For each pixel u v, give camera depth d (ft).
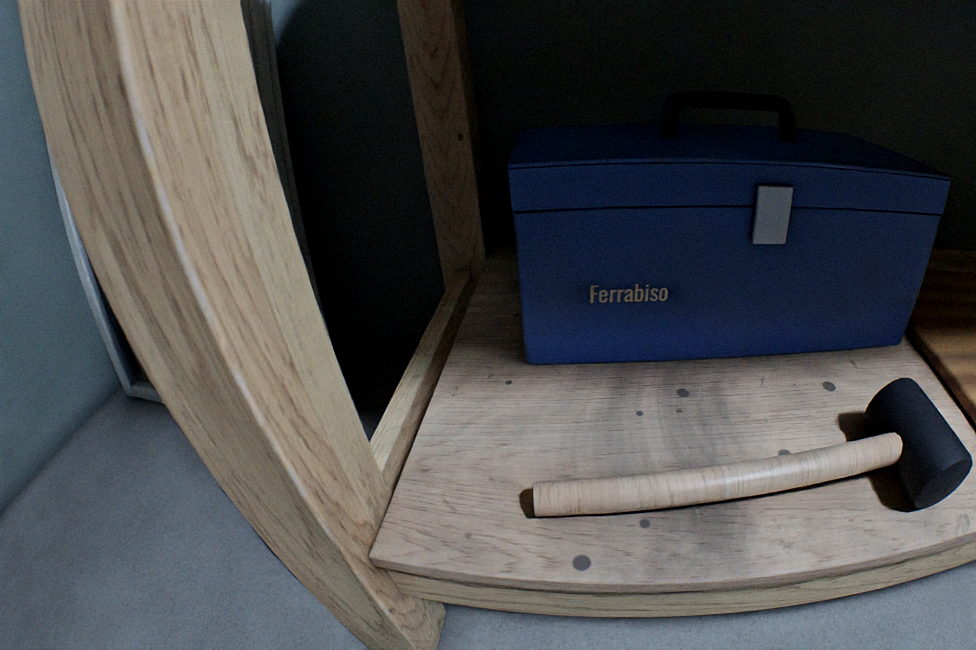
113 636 1.207
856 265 0.985
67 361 2.470
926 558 0.601
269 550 1.678
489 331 1.543
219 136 0.480
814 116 1.665
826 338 1.123
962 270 1.369
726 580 0.668
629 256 1.111
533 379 1.290
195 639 1.268
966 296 1.123
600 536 0.818
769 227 0.972
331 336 3.071
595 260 1.133
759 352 1.192
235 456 0.645
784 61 1.577
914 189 0.825
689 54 1.699
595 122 1.984
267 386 0.587
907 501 0.646
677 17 1.619
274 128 1.893
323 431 0.727
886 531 0.613
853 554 0.606
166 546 1.673
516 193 1.073
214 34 0.439
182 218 0.434
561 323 1.250
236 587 1.505
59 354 2.403
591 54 1.813
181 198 0.430
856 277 1.002
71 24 0.302
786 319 1.119
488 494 0.959
